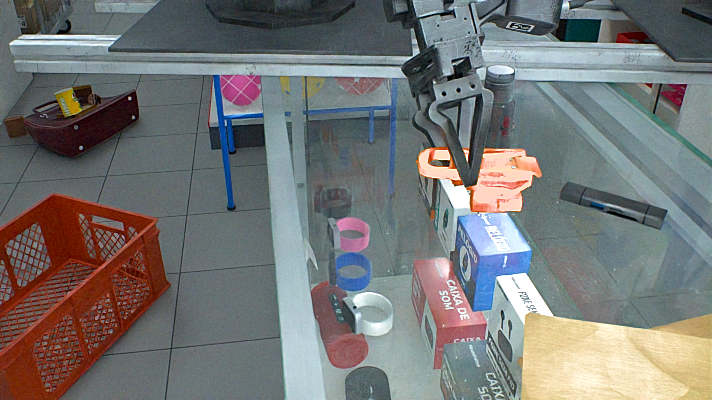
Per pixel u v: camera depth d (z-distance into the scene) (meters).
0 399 1.557
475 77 0.521
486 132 0.531
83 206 2.004
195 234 2.293
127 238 2.001
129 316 1.885
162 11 0.952
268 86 0.851
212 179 2.617
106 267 1.739
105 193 2.524
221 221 2.362
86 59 0.865
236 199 2.490
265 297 2.009
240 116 2.244
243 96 2.220
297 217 0.590
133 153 2.804
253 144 2.848
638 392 0.404
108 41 0.856
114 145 2.867
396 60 0.848
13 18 3.307
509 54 0.831
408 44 0.828
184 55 0.849
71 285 2.045
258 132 2.823
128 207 2.440
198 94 3.350
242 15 0.903
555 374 0.416
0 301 1.985
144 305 1.944
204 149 2.836
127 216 1.951
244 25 0.891
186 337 1.860
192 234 2.293
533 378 0.413
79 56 0.863
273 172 0.660
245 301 1.993
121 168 2.692
